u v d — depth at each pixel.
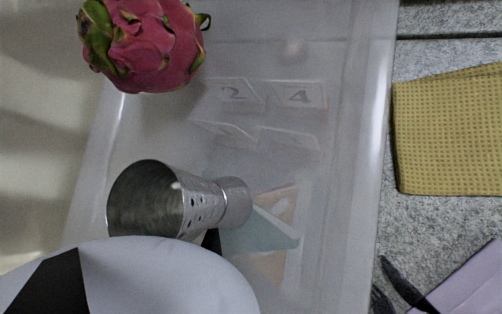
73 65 0.252
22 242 0.234
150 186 0.130
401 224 0.295
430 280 0.276
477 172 0.269
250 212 0.178
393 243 0.295
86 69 0.265
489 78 0.281
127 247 0.051
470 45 0.305
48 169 0.245
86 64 0.264
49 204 0.251
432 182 0.282
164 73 0.159
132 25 0.135
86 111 0.272
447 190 0.276
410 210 0.295
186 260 0.051
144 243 0.054
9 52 0.205
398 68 0.330
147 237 0.058
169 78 0.166
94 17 0.122
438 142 0.288
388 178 0.309
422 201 0.292
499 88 0.276
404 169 0.293
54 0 0.229
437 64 0.314
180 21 0.163
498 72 0.282
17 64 0.211
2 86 0.204
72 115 0.259
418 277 0.280
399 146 0.300
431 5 0.330
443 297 0.266
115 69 0.143
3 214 0.217
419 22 0.331
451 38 0.325
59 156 0.253
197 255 0.054
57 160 0.252
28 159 0.228
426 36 0.331
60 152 0.254
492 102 0.277
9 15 0.201
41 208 0.245
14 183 0.221
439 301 0.267
